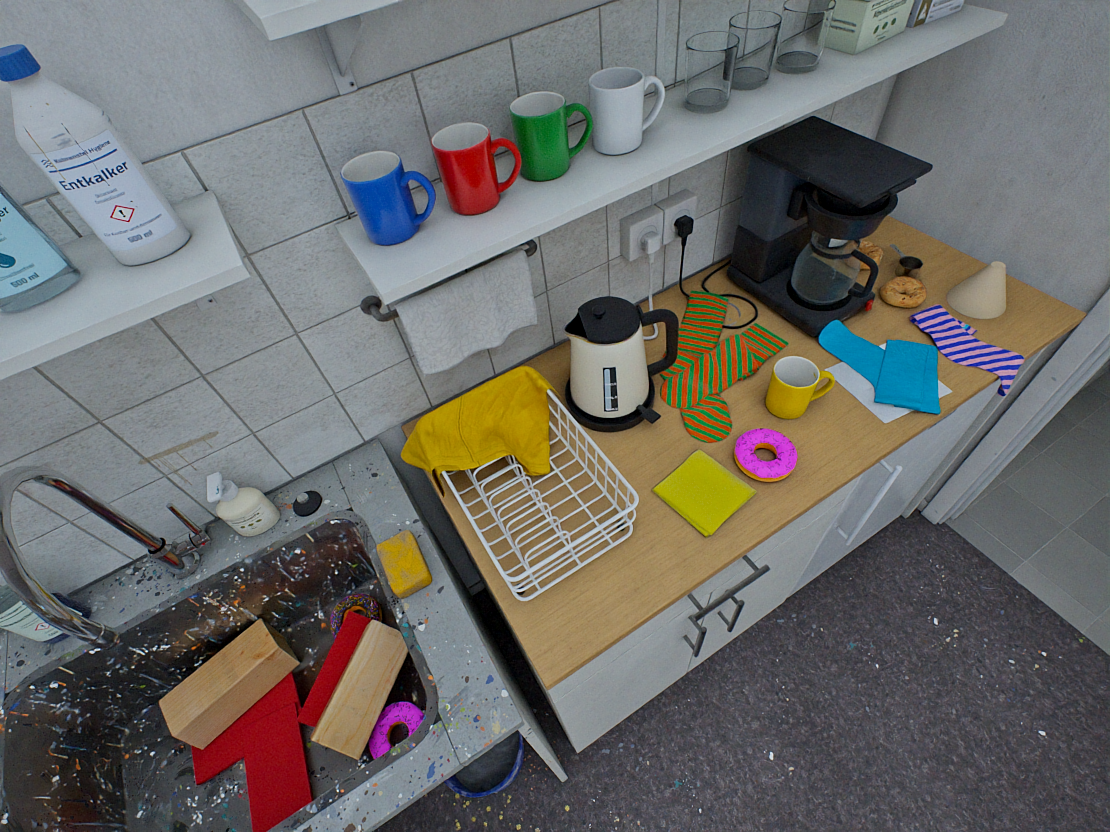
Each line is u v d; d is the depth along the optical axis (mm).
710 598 1107
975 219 1294
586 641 857
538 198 803
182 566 991
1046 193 1153
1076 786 1377
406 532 971
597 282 1209
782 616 1702
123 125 641
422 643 884
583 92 906
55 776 909
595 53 875
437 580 947
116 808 983
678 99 946
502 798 1497
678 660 1353
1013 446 1491
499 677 840
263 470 1061
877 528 1731
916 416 1040
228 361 885
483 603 1834
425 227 790
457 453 976
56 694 956
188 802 995
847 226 1020
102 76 606
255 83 679
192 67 640
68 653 939
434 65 766
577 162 854
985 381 1070
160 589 996
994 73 1134
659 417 1058
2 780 829
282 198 773
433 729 806
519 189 824
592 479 1035
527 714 1101
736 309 1269
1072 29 1005
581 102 916
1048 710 1479
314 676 1106
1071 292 1197
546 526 986
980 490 1684
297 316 897
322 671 1050
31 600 630
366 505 1056
